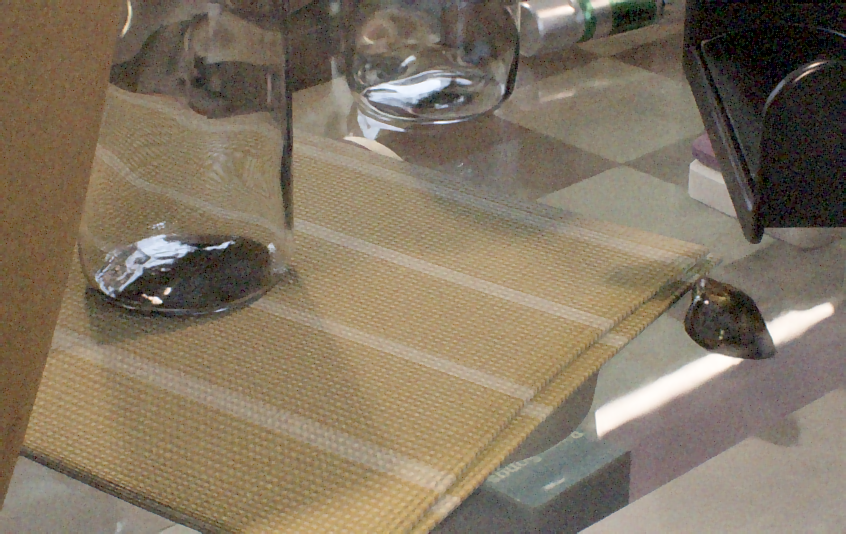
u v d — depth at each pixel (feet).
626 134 9.650
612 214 8.840
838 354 4.486
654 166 9.312
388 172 1.397
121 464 1.068
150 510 1.034
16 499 6.795
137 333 1.194
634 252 1.287
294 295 1.235
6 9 0.777
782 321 7.952
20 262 0.868
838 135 1.257
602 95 10.097
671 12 1.677
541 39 1.608
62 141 0.860
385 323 1.200
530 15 1.608
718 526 1.076
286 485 1.045
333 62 10.232
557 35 1.615
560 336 1.187
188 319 1.210
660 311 1.231
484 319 1.205
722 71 1.504
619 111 9.909
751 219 1.296
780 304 8.082
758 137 1.385
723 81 1.488
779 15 1.556
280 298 1.232
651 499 1.100
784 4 1.552
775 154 1.264
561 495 3.274
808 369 4.425
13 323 0.888
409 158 9.384
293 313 1.214
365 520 1.017
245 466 1.061
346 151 1.430
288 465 1.061
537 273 1.260
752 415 4.248
